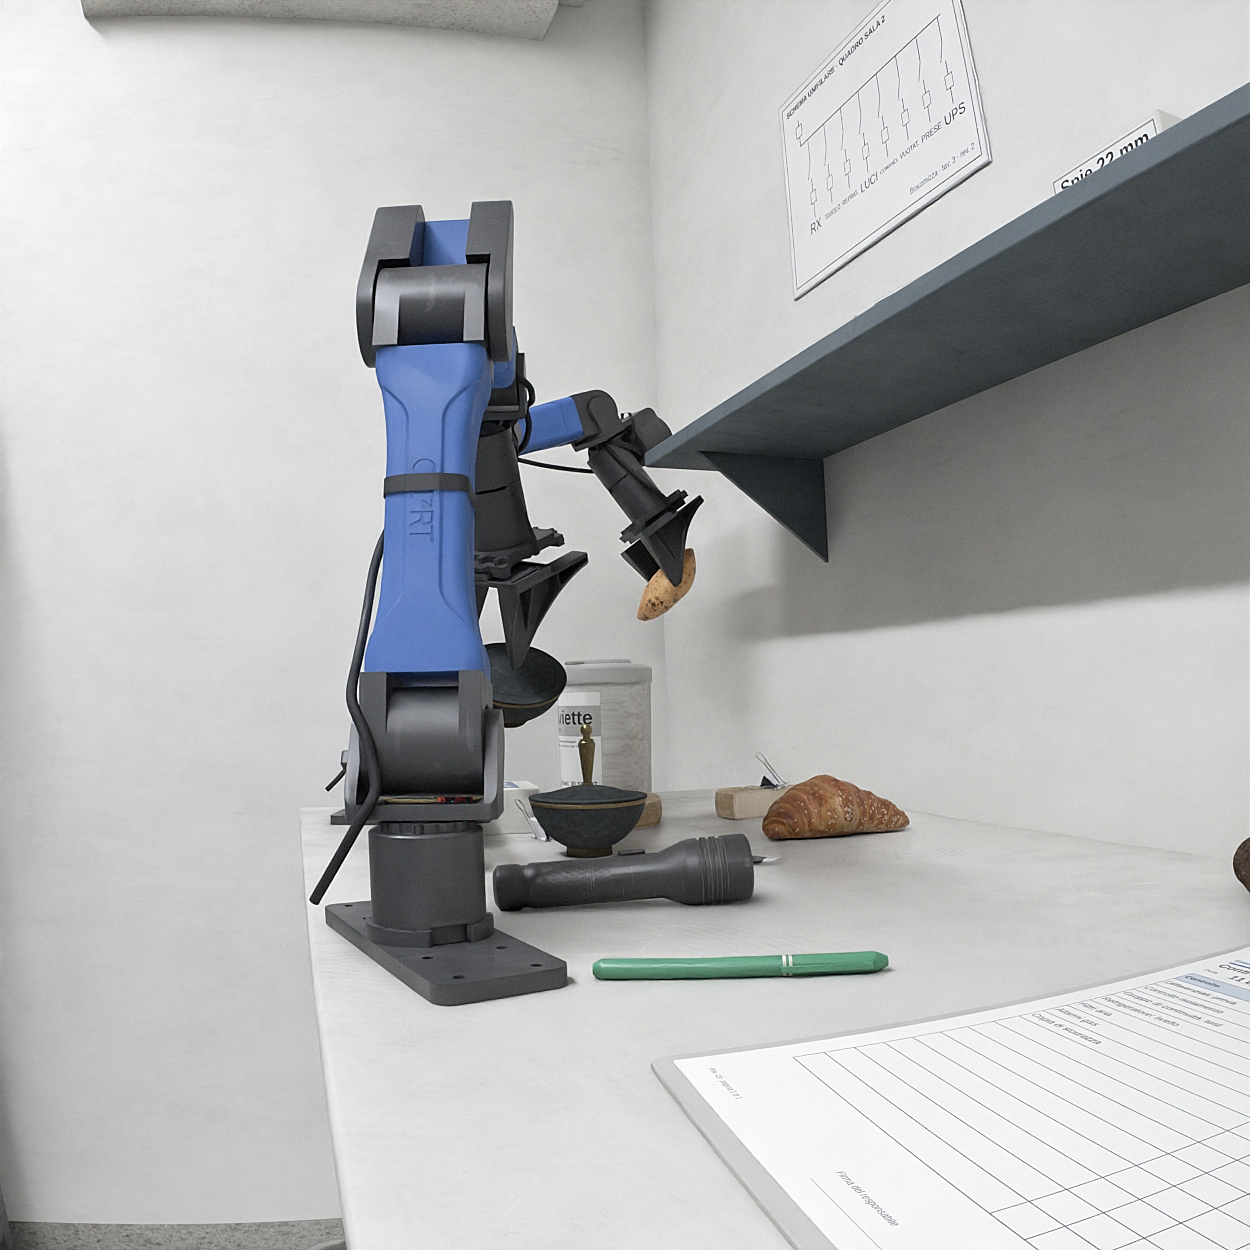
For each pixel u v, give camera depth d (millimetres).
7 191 1444
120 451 1502
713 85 1525
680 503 1379
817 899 642
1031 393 870
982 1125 275
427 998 440
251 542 1564
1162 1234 194
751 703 1446
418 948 498
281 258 1598
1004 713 919
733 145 1463
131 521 1504
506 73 1742
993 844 813
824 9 1173
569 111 1777
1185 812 701
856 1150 268
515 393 832
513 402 853
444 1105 320
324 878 513
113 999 1447
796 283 1286
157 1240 1424
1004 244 609
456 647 540
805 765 1293
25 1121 1376
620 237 1794
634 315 1793
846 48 1126
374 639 542
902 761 1083
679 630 1709
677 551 1333
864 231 1122
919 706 1053
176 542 1526
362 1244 224
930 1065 330
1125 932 494
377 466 1635
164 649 1512
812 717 1276
